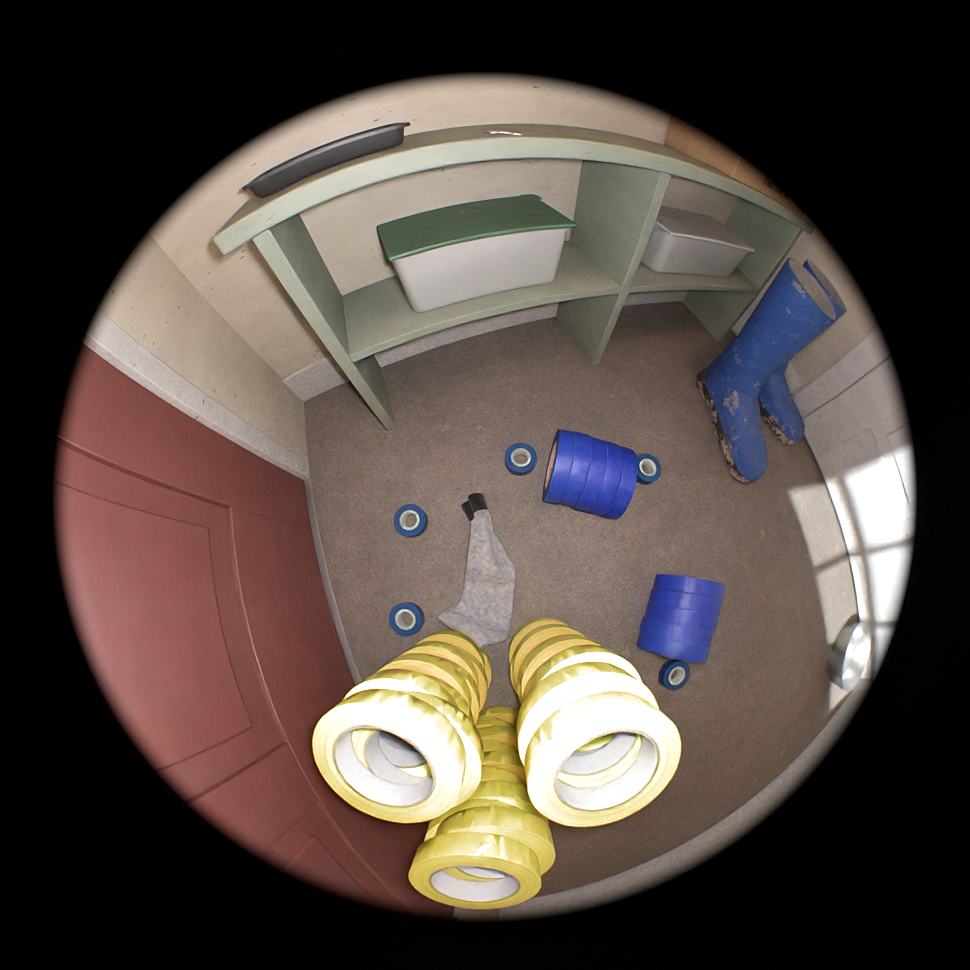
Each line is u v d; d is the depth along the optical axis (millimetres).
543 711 176
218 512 281
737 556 441
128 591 123
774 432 506
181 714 120
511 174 270
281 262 183
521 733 172
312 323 269
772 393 460
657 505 480
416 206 292
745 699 357
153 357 175
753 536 448
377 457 534
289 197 123
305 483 526
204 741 125
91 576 87
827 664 333
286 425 486
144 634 124
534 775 137
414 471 521
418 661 271
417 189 265
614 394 545
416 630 429
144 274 127
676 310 619
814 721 290
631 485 374
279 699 245
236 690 197
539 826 152
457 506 500
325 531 500
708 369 502
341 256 328
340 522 503
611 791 139
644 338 587
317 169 128
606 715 147
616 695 167
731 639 399
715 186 159
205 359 272
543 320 610
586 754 184
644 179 190
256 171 137
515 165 255
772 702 341
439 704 195
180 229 139
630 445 513
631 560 457
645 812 307
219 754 133
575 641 295
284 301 353
